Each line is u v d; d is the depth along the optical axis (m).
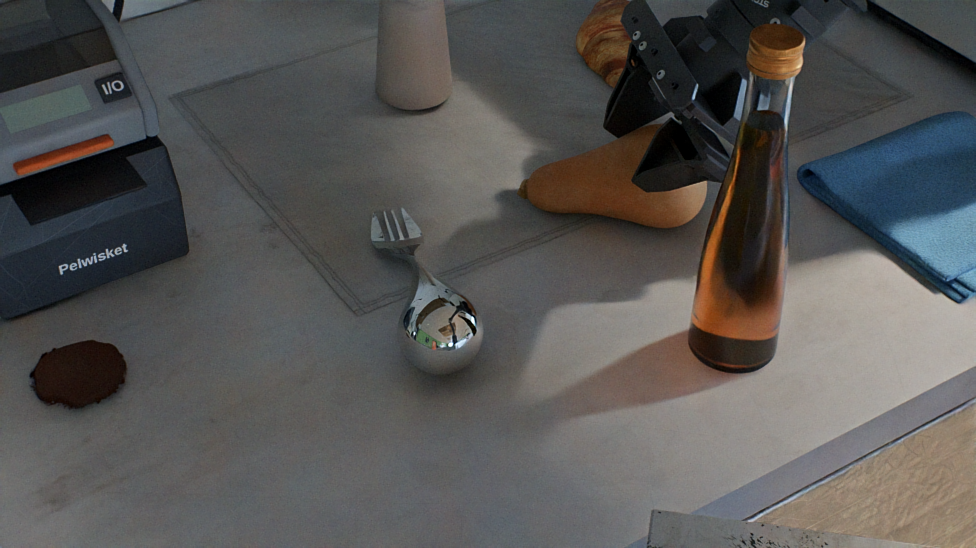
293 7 1.200
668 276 0.936
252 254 0.950
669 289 0.926
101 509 0.781
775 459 0.813
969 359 0.877
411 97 1.065
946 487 0.958
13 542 0.763
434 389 0.854
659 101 0.882
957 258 0.932
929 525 0.976
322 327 0.895
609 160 0.949
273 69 1.124
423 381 0.859
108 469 0.803
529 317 0.904
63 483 0.795
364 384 0.857
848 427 0.832
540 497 0.790
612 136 1.057
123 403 0.843
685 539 0.716
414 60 1.048
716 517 0.727
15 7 1.124
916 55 1.149
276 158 1.032
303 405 0.843
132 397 0.847
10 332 0.889
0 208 0.863
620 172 0.942
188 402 0.844
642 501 0.788
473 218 0.980
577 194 0.959
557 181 0.962
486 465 0.808
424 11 1.029
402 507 0.783
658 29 0.906
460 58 1.138
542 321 0.901
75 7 0.944
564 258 0.949
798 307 0.913
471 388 0.855
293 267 0.940
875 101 1.095
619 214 0.957
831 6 0.873
